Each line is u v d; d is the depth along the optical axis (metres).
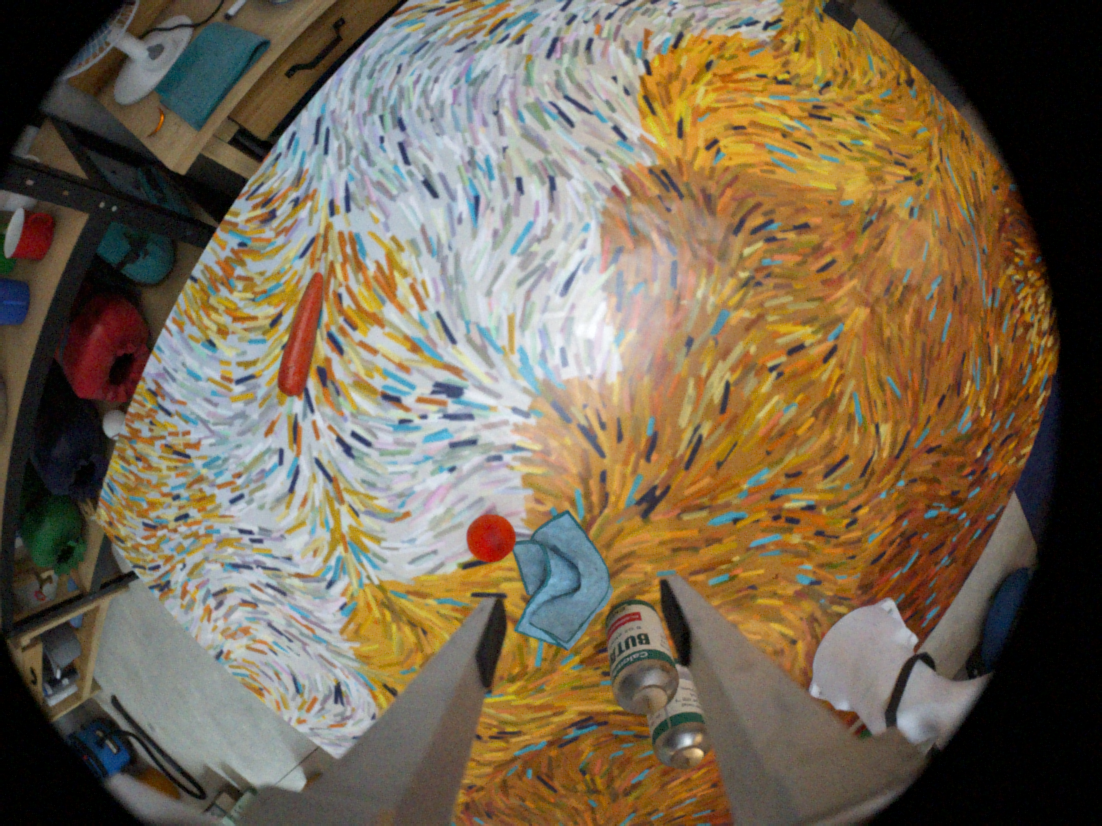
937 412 0.520
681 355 0.567
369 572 0.627
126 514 0.684
